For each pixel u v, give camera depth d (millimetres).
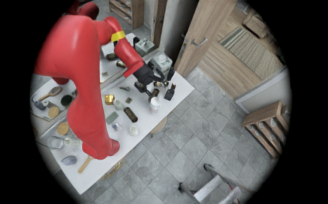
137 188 1262
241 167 1518
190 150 1520
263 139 1631
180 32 1031
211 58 2244
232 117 1807
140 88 561
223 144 1615
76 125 236
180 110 1718
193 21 650
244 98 1737
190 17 948
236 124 1770
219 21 1040
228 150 1591
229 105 1885
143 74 473
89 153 412
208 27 892
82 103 193
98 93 220
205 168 1418
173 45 1130
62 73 135
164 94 911
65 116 689
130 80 914
